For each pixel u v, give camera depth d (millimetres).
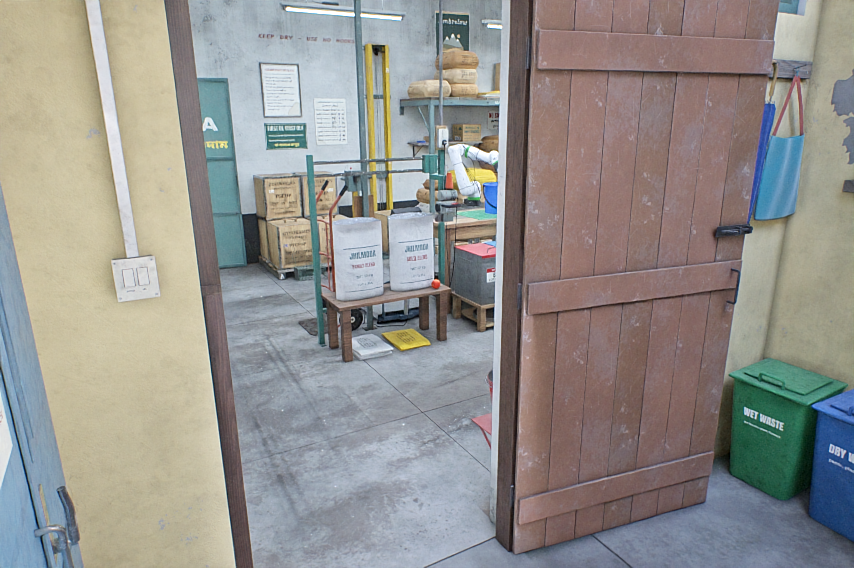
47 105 1197
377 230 4052
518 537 2216
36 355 1143
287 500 2586
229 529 1639
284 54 6503
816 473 2382
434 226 5000
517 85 1807
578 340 2063
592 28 1764
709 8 1884
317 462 2871
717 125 2021
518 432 2086
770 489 2580
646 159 1959
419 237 4211
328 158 7045
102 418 1398
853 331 2494
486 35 7715
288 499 2593
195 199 1383
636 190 1978
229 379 1533
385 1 6928
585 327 2058
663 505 2450
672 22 1854
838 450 2282
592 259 1990
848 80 2371
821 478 2367
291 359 4110
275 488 2671
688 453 2422
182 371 1466
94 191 1276
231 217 6562
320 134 6920
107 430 1411
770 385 2500
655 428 2311
